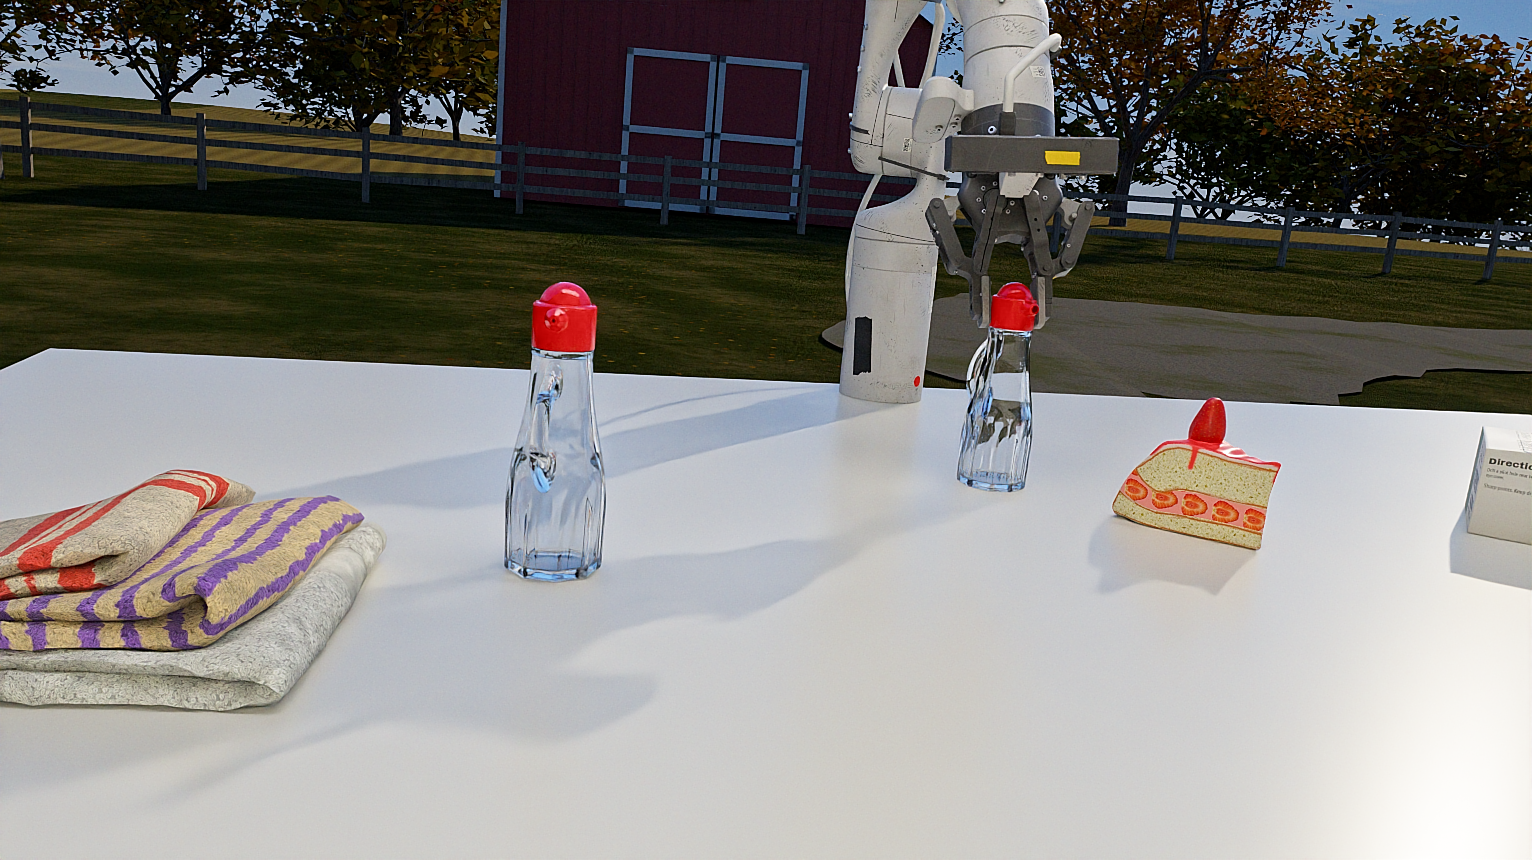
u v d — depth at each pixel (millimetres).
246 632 499
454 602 603
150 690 467
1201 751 510
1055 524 843
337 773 432
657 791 439
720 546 729
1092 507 898
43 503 699
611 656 554
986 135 849
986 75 923
